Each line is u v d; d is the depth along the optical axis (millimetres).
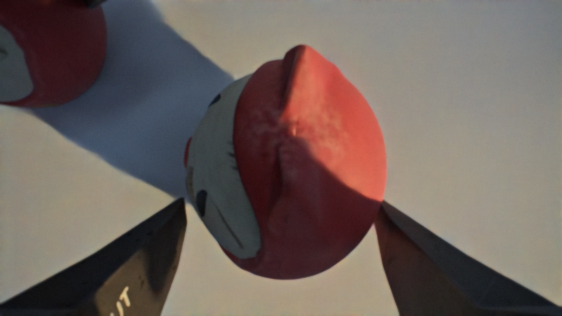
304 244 90
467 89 179
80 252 143
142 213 149
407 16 190
